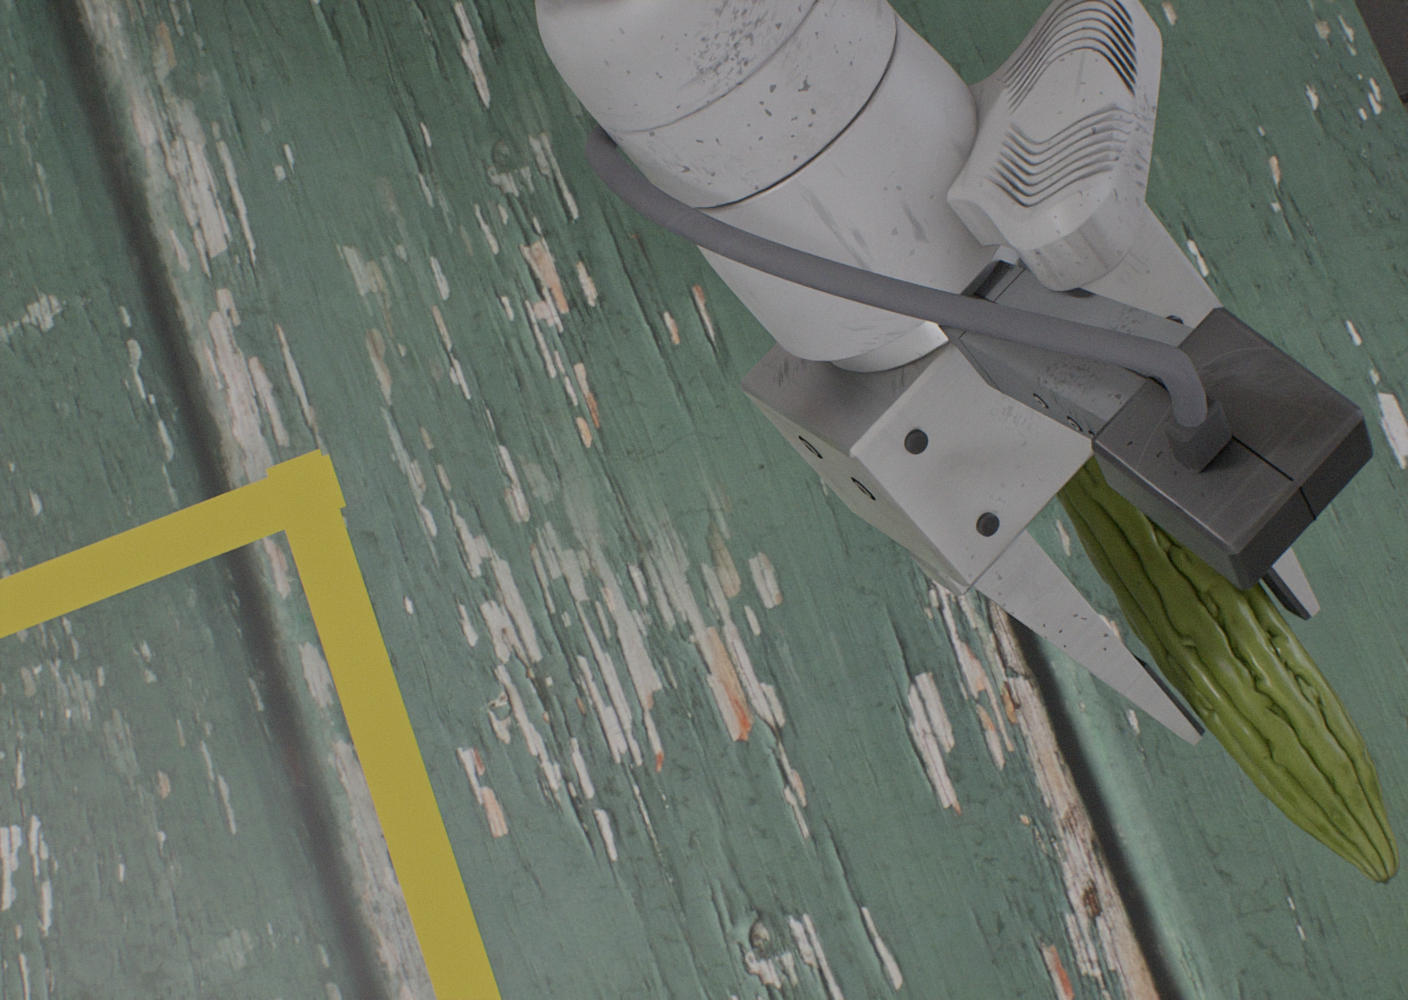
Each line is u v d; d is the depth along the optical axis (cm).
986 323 60.7
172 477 122.4
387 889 116.6
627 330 121.9
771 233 70.5
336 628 119.8
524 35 126.1
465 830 116.9
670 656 117.9
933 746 115.7
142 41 128.1
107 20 128.5
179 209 125.7
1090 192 67.7
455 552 120.1
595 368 121.6
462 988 115.2
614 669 118.0
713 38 67.2
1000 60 123.3
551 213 123.7
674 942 114.8
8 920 118.0
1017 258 73.5
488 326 122.6
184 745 119.2
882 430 72.9
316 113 126.2
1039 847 114.2
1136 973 112.5
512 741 117.7
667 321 121.8
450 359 122.4
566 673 118.2
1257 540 63.5
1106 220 67.9
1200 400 61.3
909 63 70.5
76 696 120.3
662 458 120.2
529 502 120.3
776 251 62.2
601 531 119.7
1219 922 112.6
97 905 117.8
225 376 123.3
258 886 117.2
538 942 115.4
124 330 124.4
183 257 125.0
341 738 118.5
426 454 121.4
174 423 123.0
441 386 122.1
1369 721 114.1
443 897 116.2
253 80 126.9
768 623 117.8
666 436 120.5
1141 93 70.9
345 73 126.5
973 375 73.5
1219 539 63.3
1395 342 118.1
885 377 73.9
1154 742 114.8
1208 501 63.7
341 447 121.9
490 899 116.0
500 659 118.7
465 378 122.1
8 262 125.9
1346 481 65.1
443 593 119.7
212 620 120.5
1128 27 71.9
